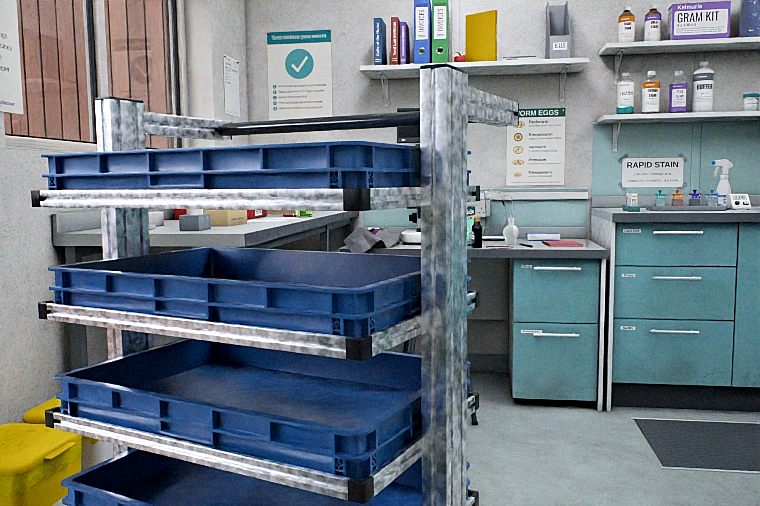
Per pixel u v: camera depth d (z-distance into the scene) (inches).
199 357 56.89
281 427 37.03
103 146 49.93
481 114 41.83
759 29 126.35
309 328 35.52
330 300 34.26
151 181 39.48
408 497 48.78
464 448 41.56
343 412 45.16
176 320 38.88
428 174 37.92
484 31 132.66
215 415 39.05
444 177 37.49
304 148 34.60
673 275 118.95
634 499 88.85
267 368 55.97
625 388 124.74
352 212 142.40
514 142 142.83
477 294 47.07
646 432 111.99
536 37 140.09
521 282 123.12
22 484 60.22
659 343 120.50
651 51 134.51
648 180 139.51
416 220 140.11
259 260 55.29
